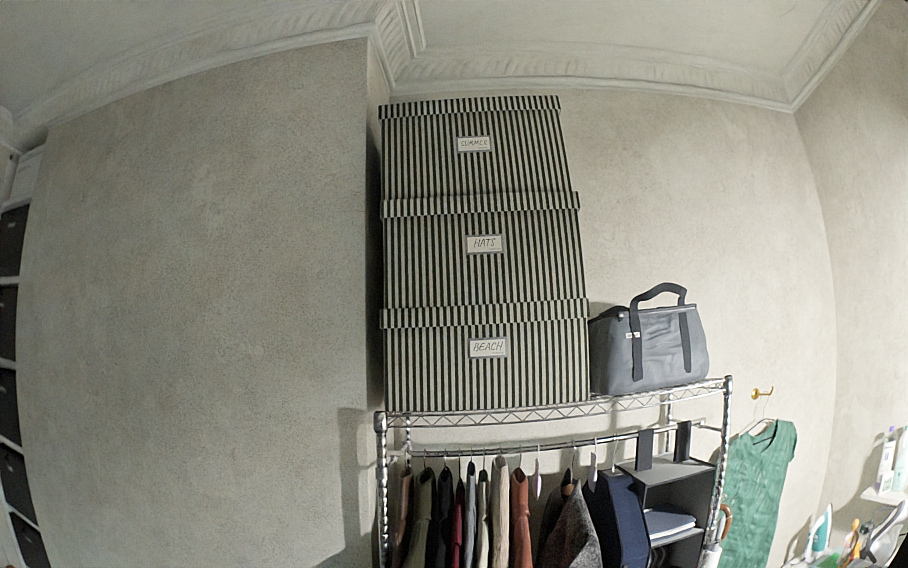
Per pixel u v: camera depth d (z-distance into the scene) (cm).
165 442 114.6
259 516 106.0
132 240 131.7
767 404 120.3
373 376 119.1
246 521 106.1
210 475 110.6
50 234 141.2
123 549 107.7
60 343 129.0
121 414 118.8
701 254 139.2
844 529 66.8
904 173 61.1
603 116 156.6
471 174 114.4
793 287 127.8
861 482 68.9
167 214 131.2
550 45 150.2
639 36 137.0
